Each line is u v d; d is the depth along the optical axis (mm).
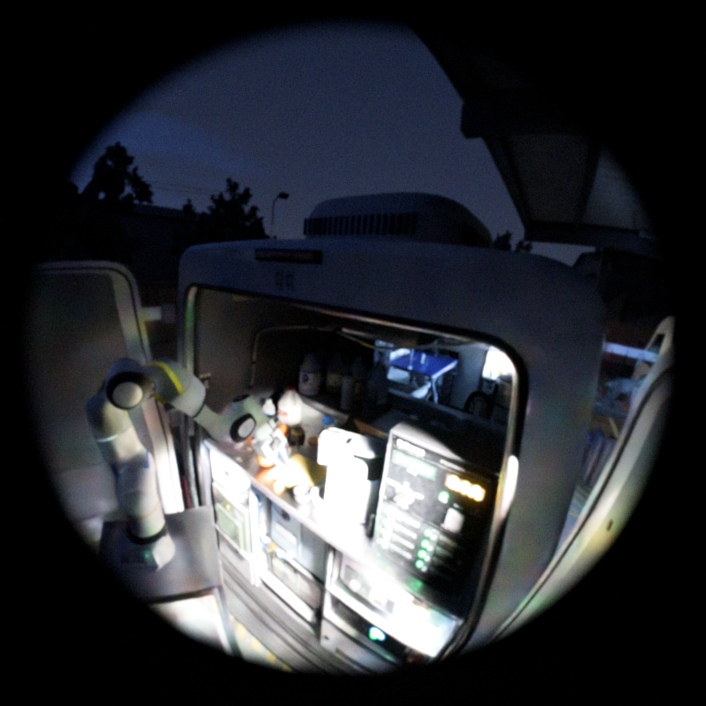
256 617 1472
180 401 823
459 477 786
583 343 472
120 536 922
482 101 1081
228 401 1744
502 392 1645
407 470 886
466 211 1047
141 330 1311
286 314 1888
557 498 526
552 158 1795
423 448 842
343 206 1106
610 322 11796
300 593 1509
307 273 842
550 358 509
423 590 888
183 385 819
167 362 801
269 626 1422
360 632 1172
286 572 1551
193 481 1649
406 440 873
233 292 1056
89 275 1084
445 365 3414
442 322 625
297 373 2183
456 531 811
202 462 1669
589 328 464
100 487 1270
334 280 786
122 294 1213
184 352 1400
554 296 491
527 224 3434
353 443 1163
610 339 11877
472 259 569
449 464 799
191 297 1348
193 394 843
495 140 1513
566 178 2075
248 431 996
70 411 1118
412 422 962
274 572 1641
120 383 668
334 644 1250
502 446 1551
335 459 1132
